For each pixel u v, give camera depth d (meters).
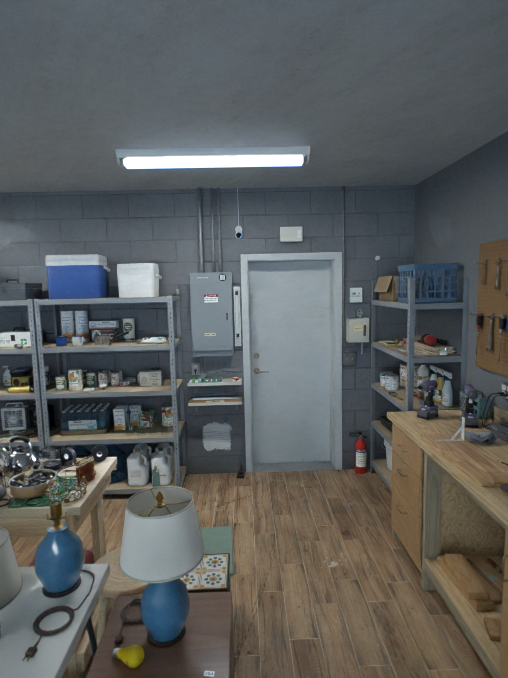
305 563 2.803
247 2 1.355
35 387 3.585
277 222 3.947
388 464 3.894
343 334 4.058
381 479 3.979
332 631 2.248
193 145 2.703
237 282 3.997
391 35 1.554
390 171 3.443
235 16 1.424
